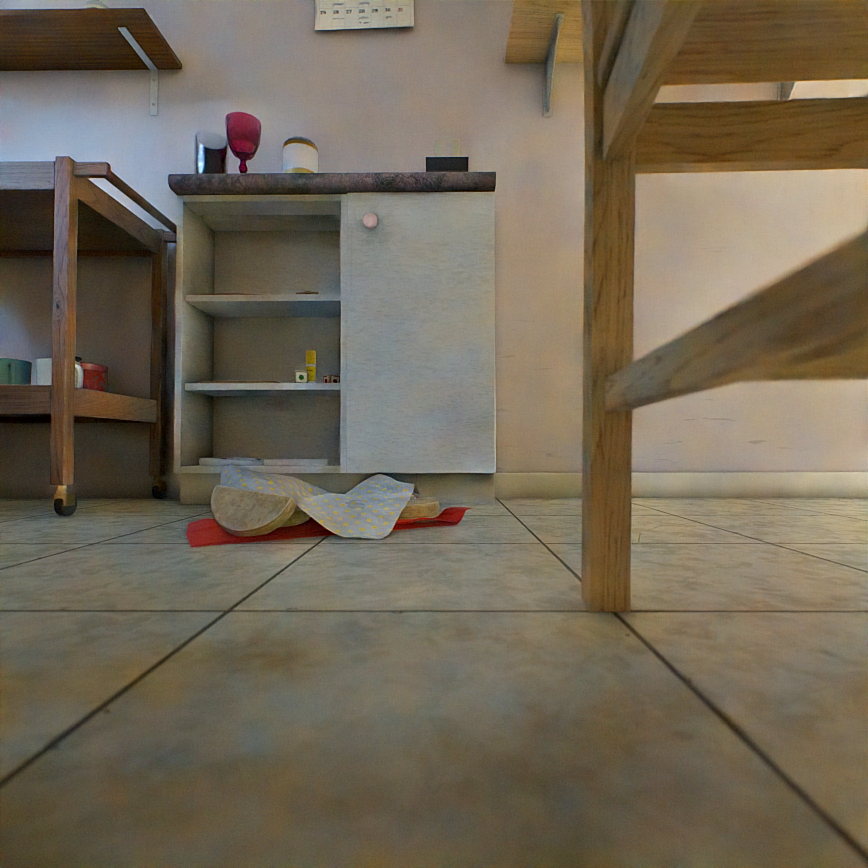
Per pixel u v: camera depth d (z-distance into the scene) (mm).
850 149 445
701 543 794
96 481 1528
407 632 414
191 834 198
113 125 1555
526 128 1544
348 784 227
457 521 983
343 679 330
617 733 267
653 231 1532
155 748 255
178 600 502
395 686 320
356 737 264
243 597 512
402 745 257
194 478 1354
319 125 1550
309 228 1504
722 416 1516
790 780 229
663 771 236
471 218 1314
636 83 352
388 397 1304
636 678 331
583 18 483
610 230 450
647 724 276
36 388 1102
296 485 970
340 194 1336
